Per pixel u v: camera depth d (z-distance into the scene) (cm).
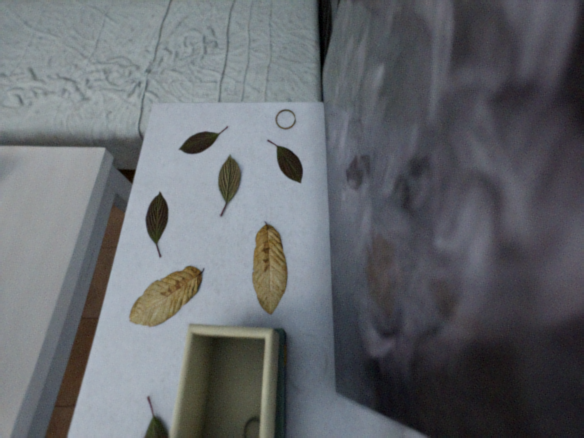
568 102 9.7
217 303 39.1
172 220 43.7
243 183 46.1
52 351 50.0
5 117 116.7
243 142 49.2
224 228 43.2
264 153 48.3
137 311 38.5
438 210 16.4
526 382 10.6
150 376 35.7
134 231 43.0
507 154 11.9
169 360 36.4
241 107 52.1
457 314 14.4
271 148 48.7
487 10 13.5
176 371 35.9
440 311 15.7
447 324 15.1
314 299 39.3
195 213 44.2
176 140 49.4
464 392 13.6
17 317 49.7
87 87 122.7
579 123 9.3
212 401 27.8
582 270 9.0
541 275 10.2
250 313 38.6
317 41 136.3
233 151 48.5
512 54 12.0
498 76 12.6
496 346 11.9
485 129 13.2
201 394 25.9
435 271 16.4
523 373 10.7
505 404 11.4
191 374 23.4
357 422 33.8
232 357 29.3
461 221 14.5
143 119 116.7
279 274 40.4
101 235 63.2
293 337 37.4
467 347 13.5
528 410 10.5
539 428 10.1
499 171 12.3
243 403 27.7
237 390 28.1
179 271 40.6
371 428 33.6
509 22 12.2
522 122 11.3
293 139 49.4
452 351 14.6
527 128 11.1
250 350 29.5
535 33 11.0
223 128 50.3
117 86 123.0
